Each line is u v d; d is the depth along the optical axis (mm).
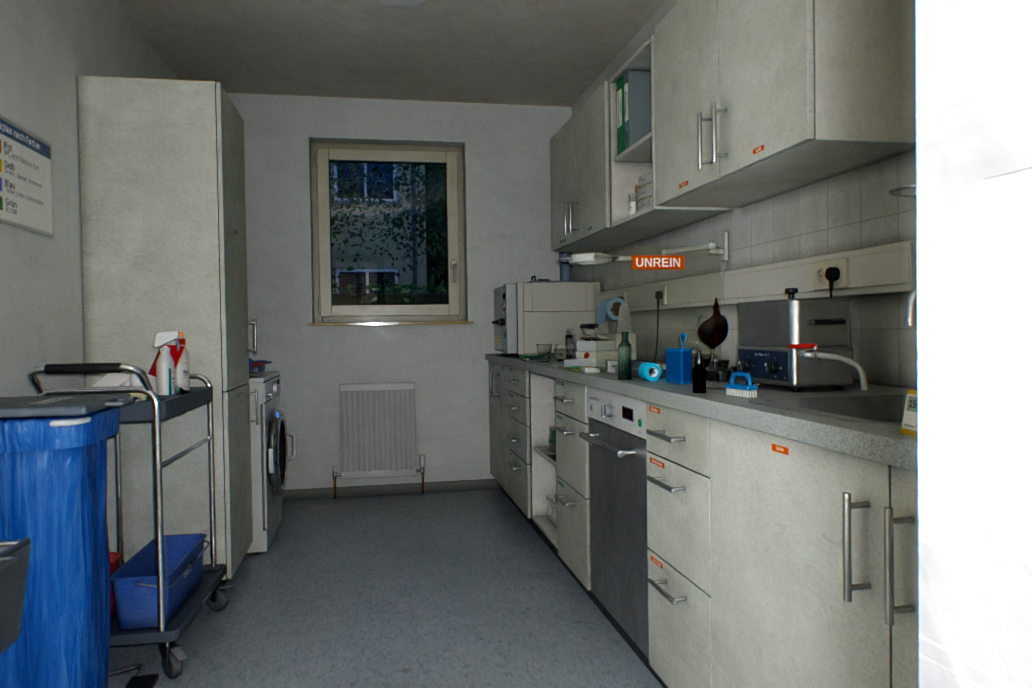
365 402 4661
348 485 4748
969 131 108
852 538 1188
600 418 2512
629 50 3863
